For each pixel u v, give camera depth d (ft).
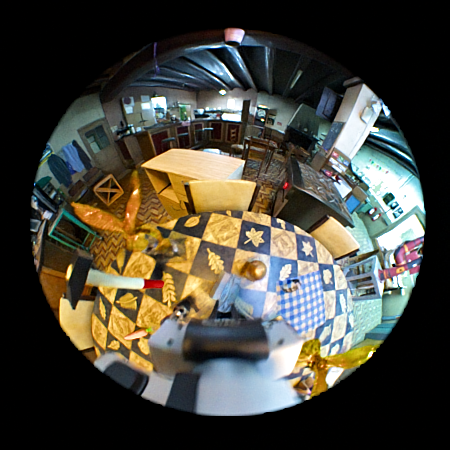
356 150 1.616
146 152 5.831
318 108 1.893
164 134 5.427
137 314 0.649
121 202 4.645
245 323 0.203
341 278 1.036
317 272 1.140
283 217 2.831
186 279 1.037
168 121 5.300
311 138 8.818
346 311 0.647
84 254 0.176
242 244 1.359
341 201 1.990
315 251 1.352
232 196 1.465
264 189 6.124
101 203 4.456
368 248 4.123
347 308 0.674
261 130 11.820
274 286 1.055
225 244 1.340
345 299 0.789
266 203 5.390
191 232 1.392
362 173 6.135
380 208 3.697
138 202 0.361
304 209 2.229
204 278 1.071
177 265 1.115
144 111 4.927
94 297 0.539
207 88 7.283
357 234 4.940
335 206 1.725
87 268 0.177
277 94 6.485
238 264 1.202
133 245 0.518
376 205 4.286
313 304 0.863
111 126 3.085
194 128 8.025
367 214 5.681
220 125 9.205
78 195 2.931
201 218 1.539
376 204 4.282
